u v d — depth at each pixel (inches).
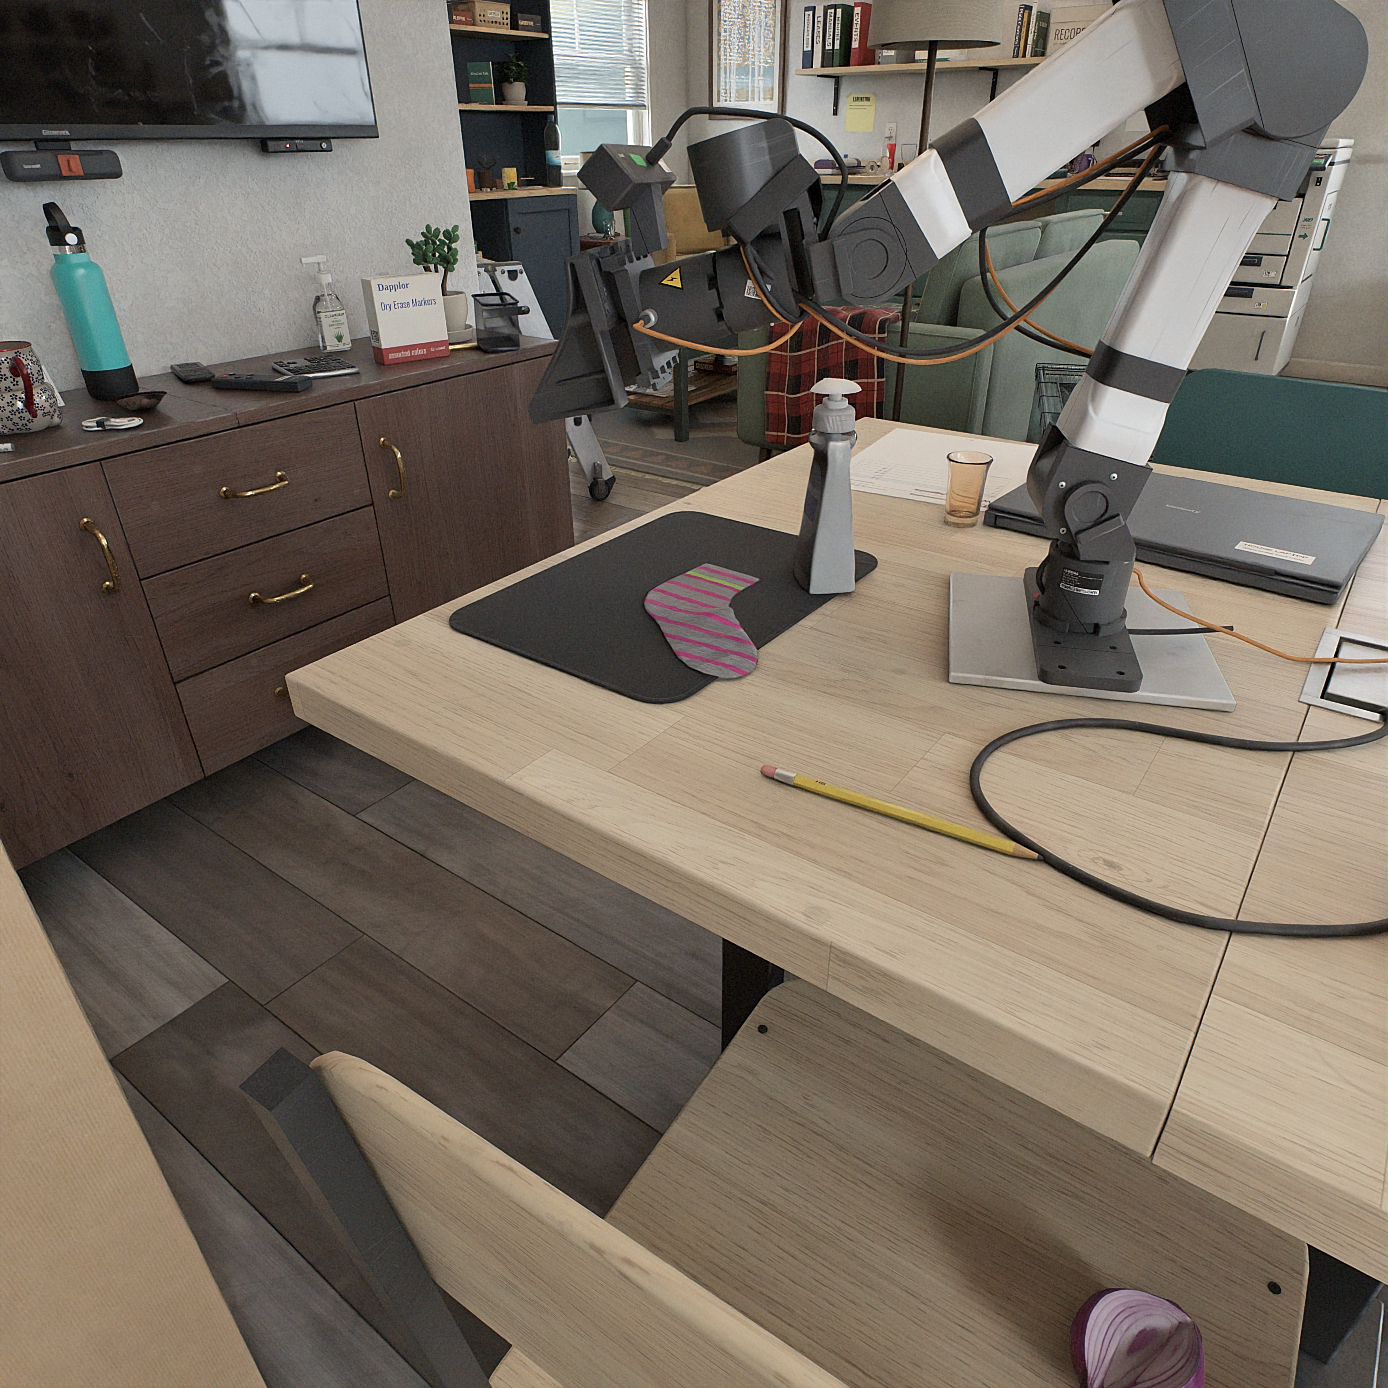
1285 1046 16.65
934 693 27.28
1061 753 24.59
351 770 75.13
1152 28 21.29
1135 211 178.63
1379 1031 16.91
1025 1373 22.46
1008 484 43.39
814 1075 29.63
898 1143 27.61
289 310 77.17
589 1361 14.44
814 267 24.20
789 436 125.21
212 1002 54.99
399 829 68.65
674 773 23.94
